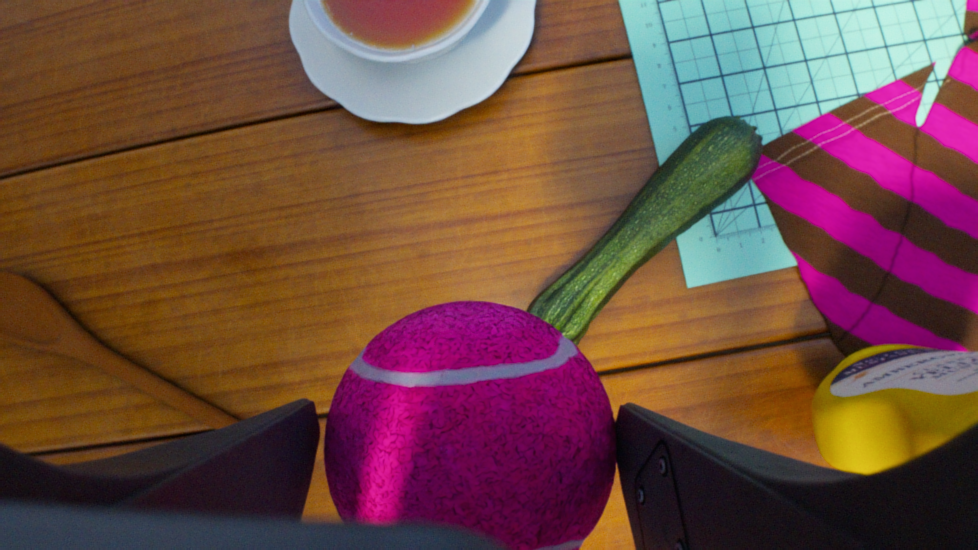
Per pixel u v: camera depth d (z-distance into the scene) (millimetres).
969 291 350
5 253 391
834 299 362
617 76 382
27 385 383
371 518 130
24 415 381
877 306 360
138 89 396
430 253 378
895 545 55
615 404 365
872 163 365
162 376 379
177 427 376
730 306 367
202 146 390
